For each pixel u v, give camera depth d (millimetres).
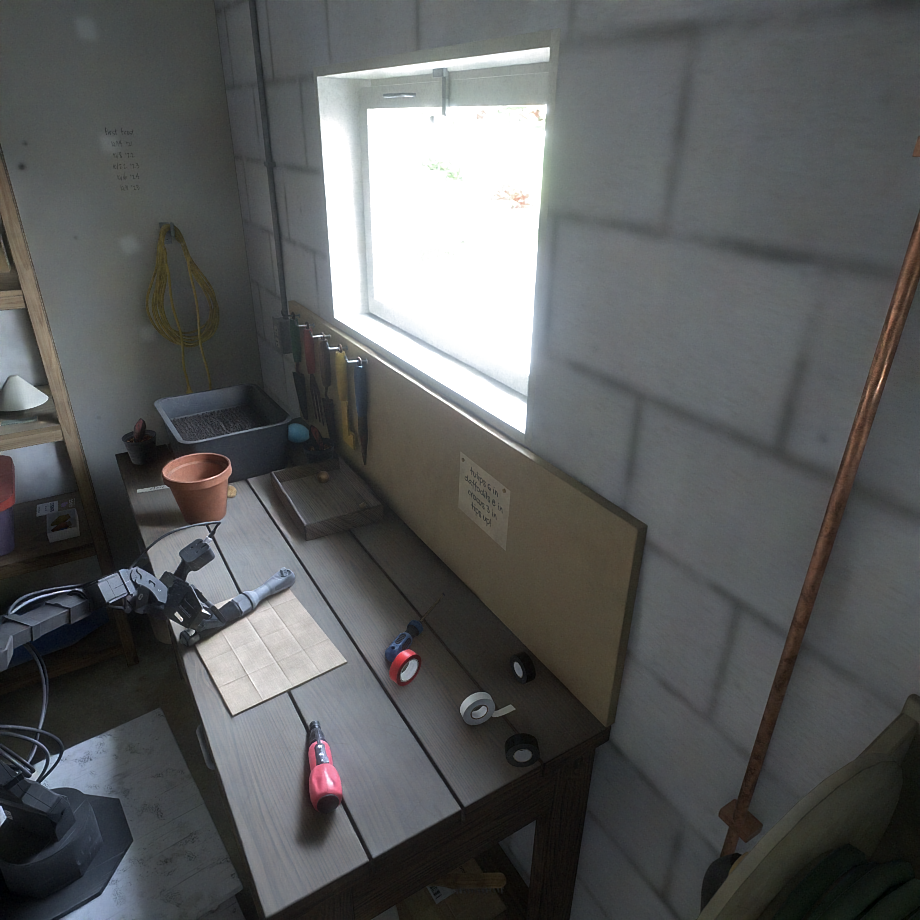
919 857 669
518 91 1093
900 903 499
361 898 941
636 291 838
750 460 749
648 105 759
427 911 1444
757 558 771
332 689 1146
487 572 1310
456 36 1039
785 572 742
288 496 1647
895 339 566
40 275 2091
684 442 826
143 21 1978
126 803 1125
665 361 823
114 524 2524
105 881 1001
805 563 718
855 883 514
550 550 1101
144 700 2215
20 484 2298
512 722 1089
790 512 720
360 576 1433
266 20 1713
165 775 1173
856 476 648
